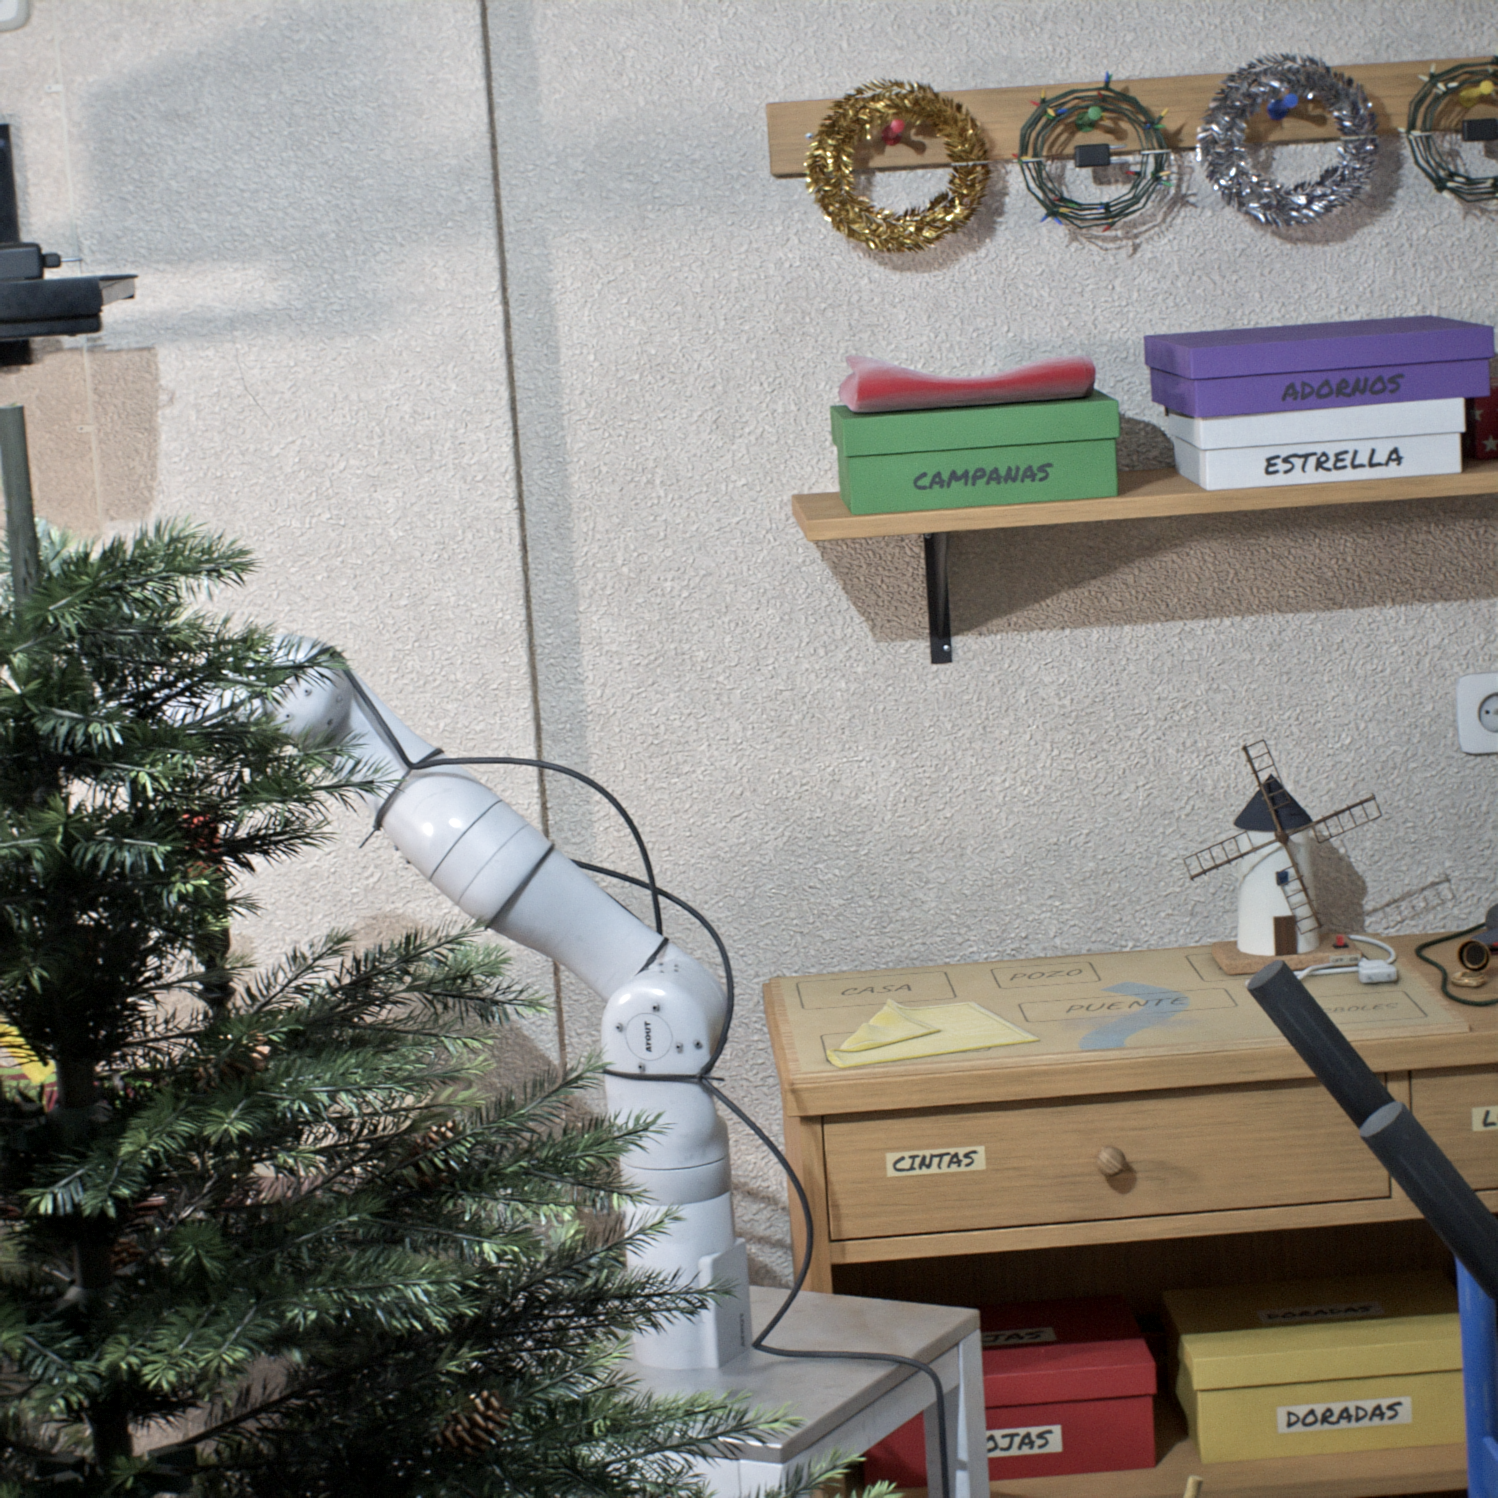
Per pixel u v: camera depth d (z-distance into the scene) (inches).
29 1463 98.35
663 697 151.92
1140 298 150.25
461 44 145.70
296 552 148.54
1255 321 150.60
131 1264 88.11
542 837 126.46
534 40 147.54
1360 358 141.38
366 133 146.07
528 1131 86.61
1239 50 148.86
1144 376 150.75
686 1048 123.82
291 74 145.58
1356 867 154.37
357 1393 85.21
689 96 148.17
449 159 146.38
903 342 150.09
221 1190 90.34
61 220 147.81
